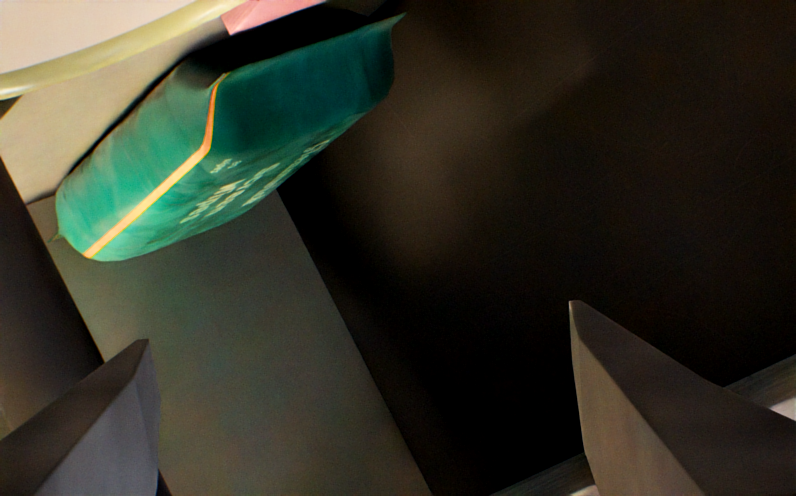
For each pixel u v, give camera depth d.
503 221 1.055
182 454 1.079
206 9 0.365
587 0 0.951
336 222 1.148
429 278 1.115
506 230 1.057
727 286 0.970
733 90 0.916
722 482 0.214
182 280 1.111
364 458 1.136
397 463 1.146
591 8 0.952
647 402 0.239
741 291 0.966
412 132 1.072
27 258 0.785
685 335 1.003
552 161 1.012
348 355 1.151
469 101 1.033
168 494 0.792
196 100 0.913
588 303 1.039
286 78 0.933
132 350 0.275
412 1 1.030
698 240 0.970
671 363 0.252
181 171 0.942
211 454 1.087
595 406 0.262
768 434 0.226
